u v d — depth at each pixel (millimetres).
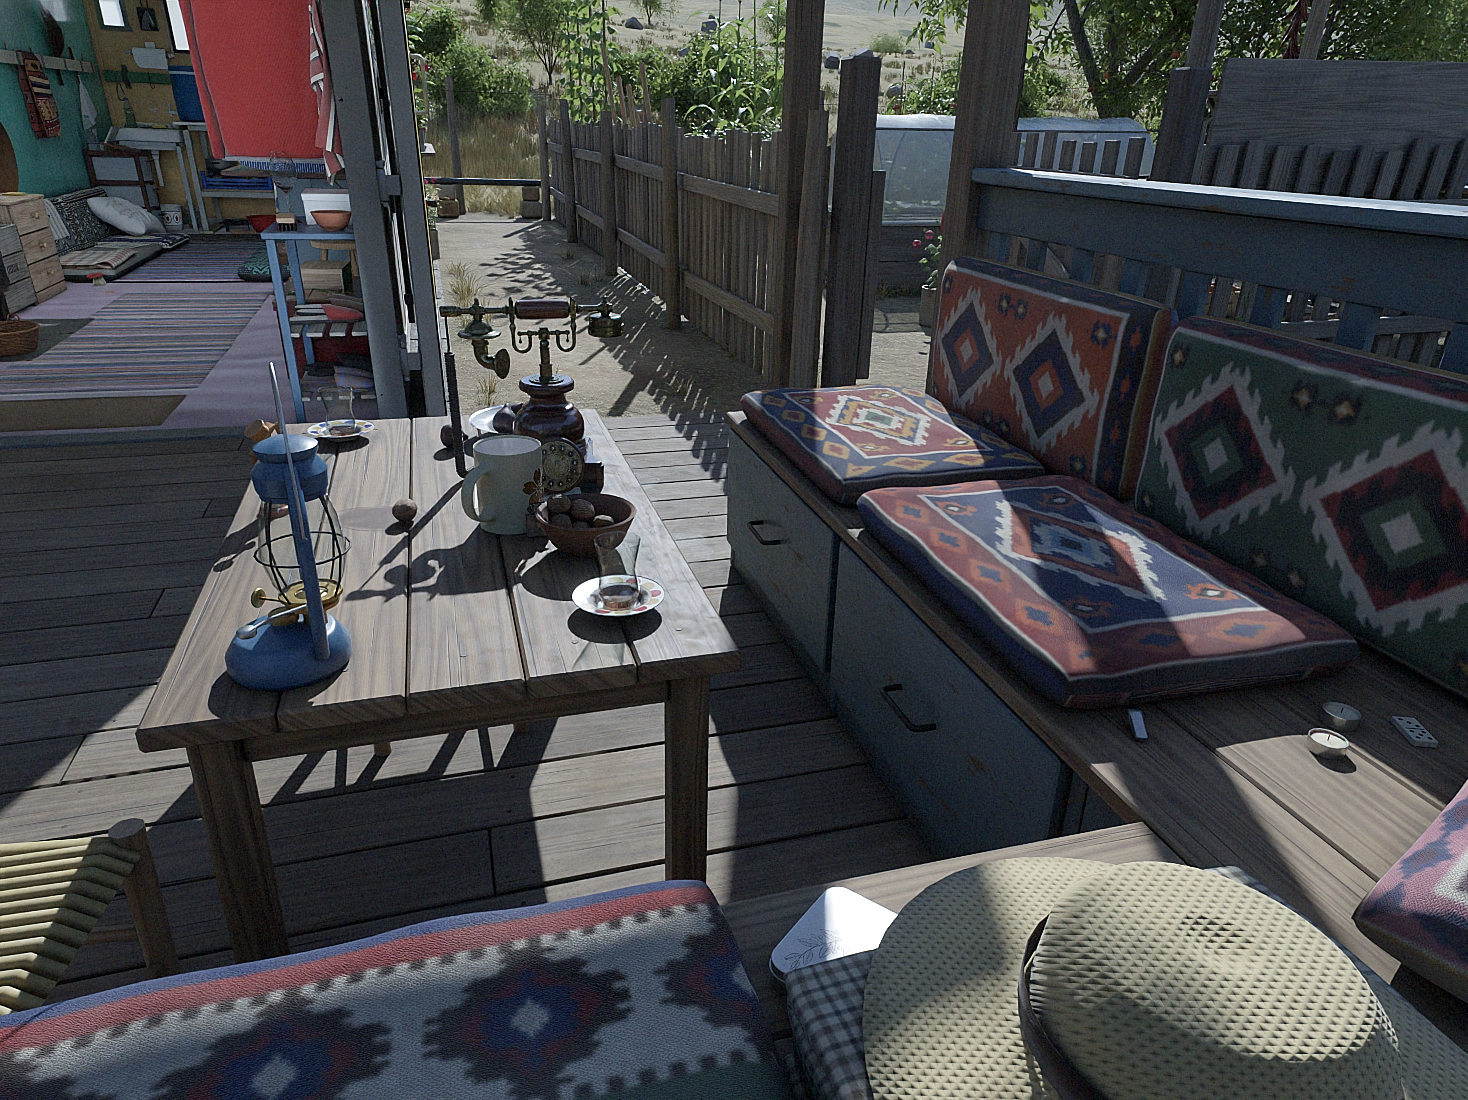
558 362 4392
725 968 703
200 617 1169
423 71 3903
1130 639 1154
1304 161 3728
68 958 933
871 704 1603
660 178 5342
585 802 1577
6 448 3123
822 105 11098
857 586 1612
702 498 2854
